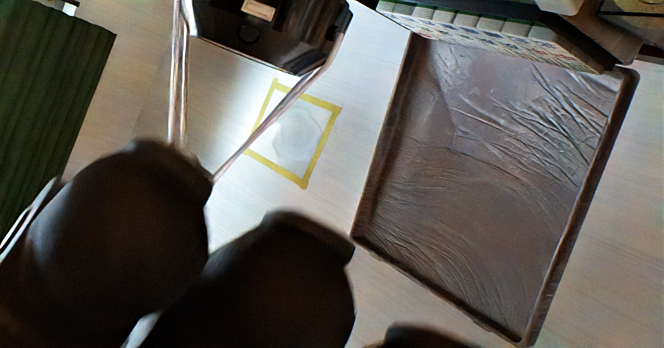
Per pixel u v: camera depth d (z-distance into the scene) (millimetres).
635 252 1034
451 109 893
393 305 1365
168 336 67
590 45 642
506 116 820
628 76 680
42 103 2141
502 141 822
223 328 57
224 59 2104
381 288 1400
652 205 1032
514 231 800
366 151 1530
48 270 52
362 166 1528
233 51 312
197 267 51
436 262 898
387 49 1558
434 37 859
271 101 1858
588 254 1088
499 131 827
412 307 1328
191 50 2283
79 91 2211
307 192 1651
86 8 2222
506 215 811
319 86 1715
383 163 993
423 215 922
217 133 2031
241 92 1985
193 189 52
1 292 60
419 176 933
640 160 1062
